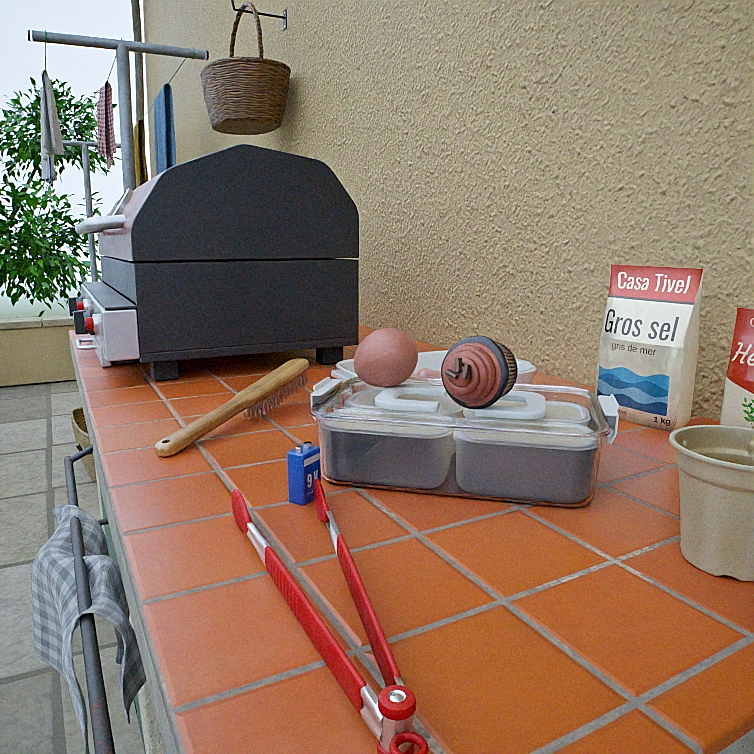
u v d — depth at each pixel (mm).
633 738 261
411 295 1373
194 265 921
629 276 746
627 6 801
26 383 4367
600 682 297
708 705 279
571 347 962
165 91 2647
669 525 467
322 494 463
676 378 690
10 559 1946
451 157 1189
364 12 1431
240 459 611
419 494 528
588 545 437
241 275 958
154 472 574
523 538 449
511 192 1048
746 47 668
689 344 685
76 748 1202
